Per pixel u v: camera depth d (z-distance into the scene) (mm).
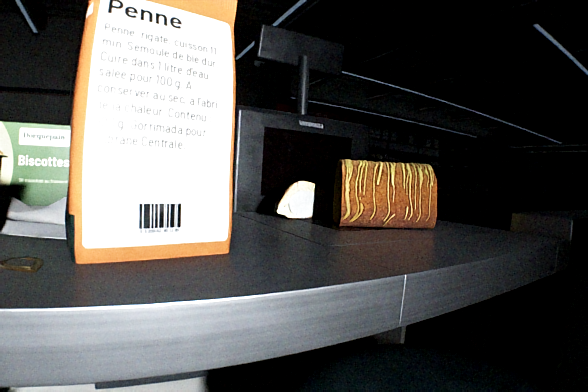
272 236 345
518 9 3791
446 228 469
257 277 199
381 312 210
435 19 5223
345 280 201
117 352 137
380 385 367
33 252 204
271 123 581
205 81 239
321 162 631
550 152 14534
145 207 215
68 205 199
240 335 165
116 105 200
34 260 182
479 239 374
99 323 133
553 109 8408
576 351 495
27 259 186
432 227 440
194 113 234
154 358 145
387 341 859
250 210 573
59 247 227
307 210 515
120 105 202
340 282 197
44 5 4692
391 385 366
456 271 246
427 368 402
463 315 828
